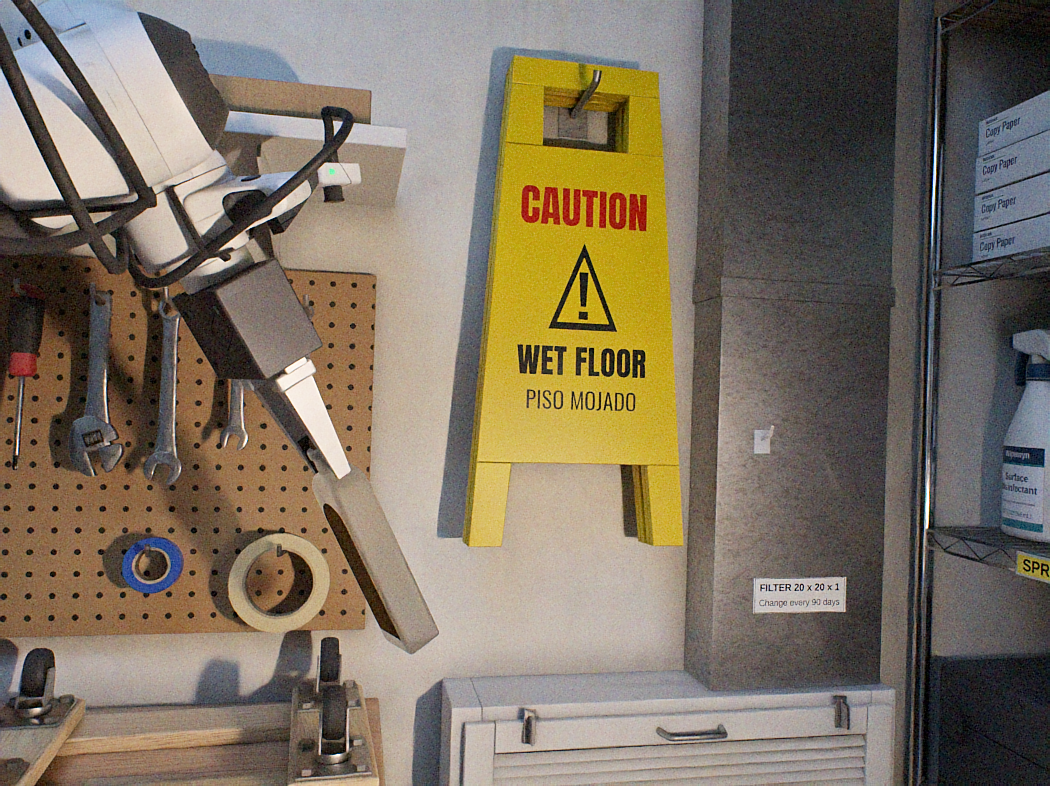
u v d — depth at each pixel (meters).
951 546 1.255
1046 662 1.184
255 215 0.576
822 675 1.113
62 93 0.470
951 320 1.255
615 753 1.027
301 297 1.046
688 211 1.172
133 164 0.491
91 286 0.928
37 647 1.005
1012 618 1.276
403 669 1.092
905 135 1.240
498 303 1.031
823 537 1.114
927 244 1.207
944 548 1.158
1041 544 1.079
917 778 1.196
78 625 0.995
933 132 1.204
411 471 1.094
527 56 1.126
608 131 1.148
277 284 0.621
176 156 0.514
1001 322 1.272
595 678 1.119
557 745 1.006
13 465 0.928
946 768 1.155
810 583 1.109
